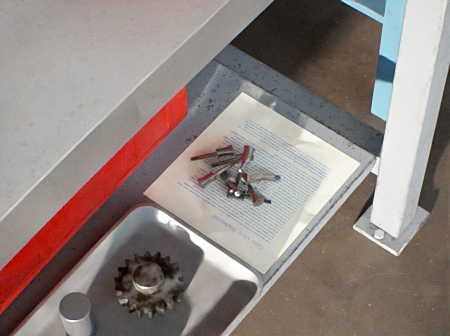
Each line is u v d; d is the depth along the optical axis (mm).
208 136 1481
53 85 626
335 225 1613
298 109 1518
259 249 1395
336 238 1602
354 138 1493
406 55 1266
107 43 642
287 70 1756
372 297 1555
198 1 658
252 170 1454
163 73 643
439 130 1699
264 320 1536
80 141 607
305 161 1461
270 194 1435
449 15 1189
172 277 1350
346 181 1446
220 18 663
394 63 1583
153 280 1329
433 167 1665
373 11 1591
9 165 598
